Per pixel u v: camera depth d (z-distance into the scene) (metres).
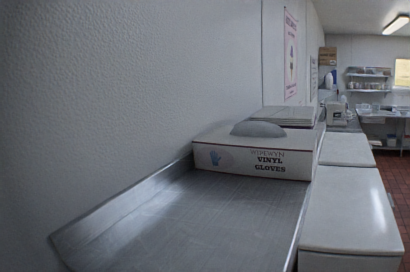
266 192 0.350
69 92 0.186
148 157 0.321
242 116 0.702
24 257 0.094
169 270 0.180
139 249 0.199
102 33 0.224
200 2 0.437
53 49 0.159
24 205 0.116
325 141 2.882
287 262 0.208
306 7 1.943
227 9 0.559
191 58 0.429
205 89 0.489
